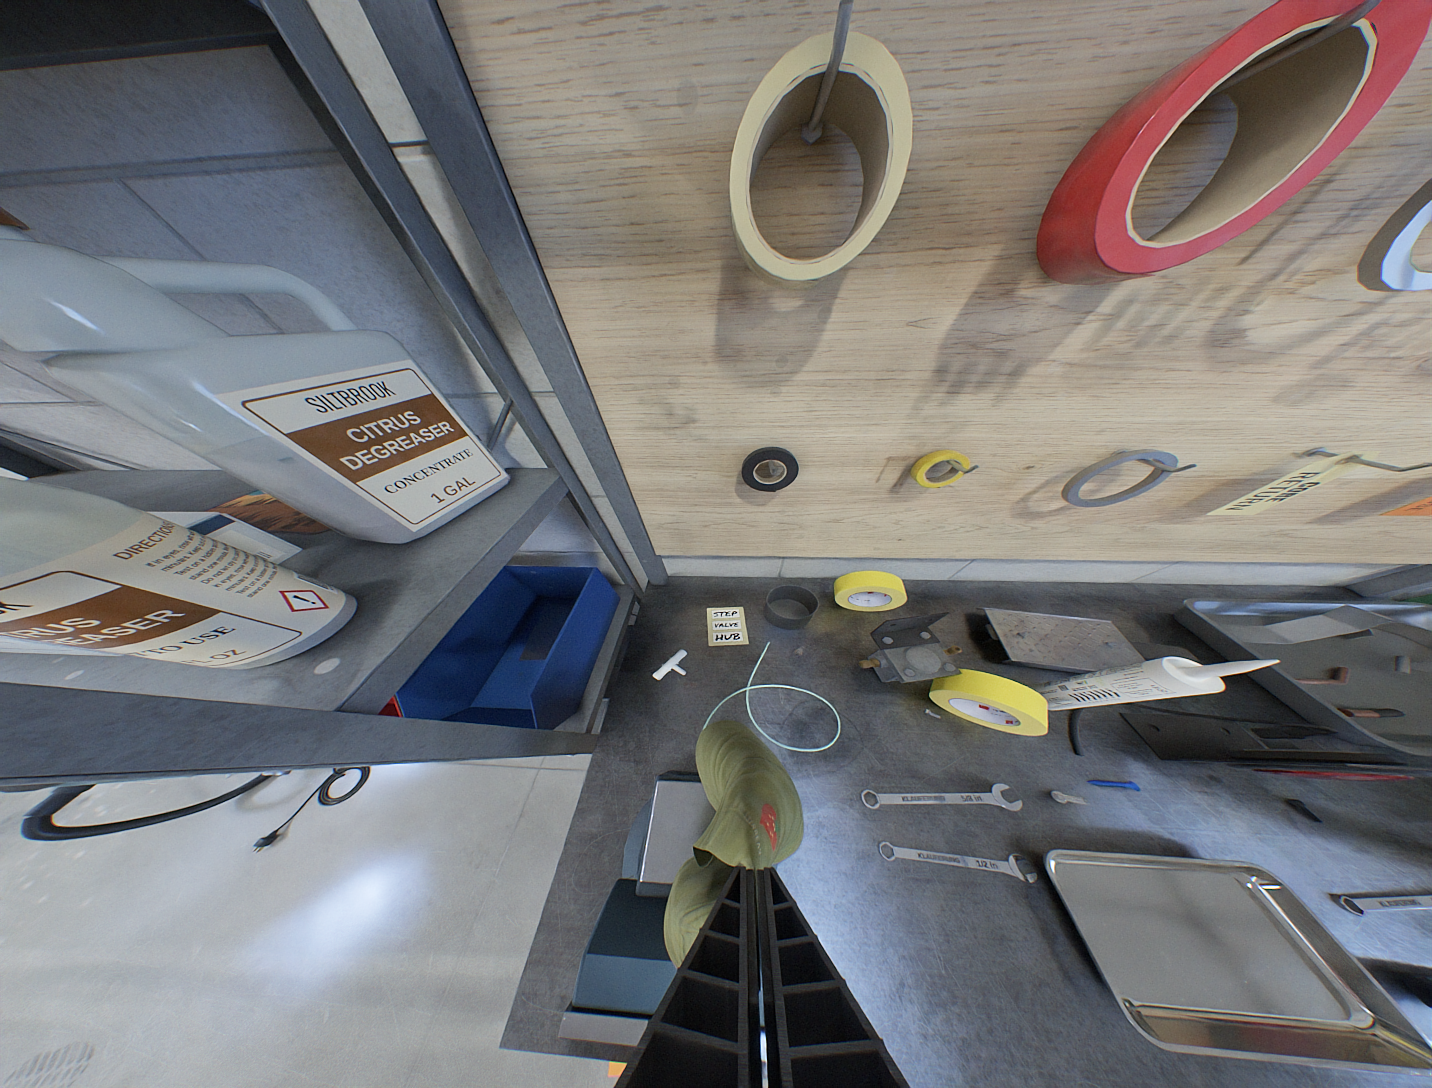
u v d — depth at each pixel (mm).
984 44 166
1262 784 416
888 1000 300
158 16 175
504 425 421
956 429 361
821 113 175
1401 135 184
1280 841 374
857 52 145
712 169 206
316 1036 733
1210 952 310
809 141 192
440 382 373
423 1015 750
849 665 564
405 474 306
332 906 891
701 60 173
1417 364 285
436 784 1107
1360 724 464
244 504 406
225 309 316
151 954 835
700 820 307
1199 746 449
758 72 175
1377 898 336
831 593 697
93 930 870
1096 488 429
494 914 870
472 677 576
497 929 849
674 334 289
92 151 231
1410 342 271
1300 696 473
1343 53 142
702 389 333
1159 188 204
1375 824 383
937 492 448
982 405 335
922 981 308
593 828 403
